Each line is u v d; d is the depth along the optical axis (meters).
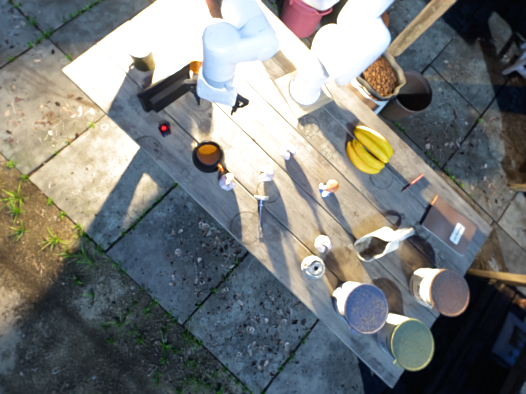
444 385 1.620
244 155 1.068
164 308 1.642
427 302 1.009
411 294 1.089
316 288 1.032
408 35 1.595
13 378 1.467
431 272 1.030
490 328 1.721
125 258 1.649
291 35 1.192
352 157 1.115
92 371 1.530
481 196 2.154
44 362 1.498
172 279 1.673
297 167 1.098
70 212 1.641
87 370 1.528
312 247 1.055
